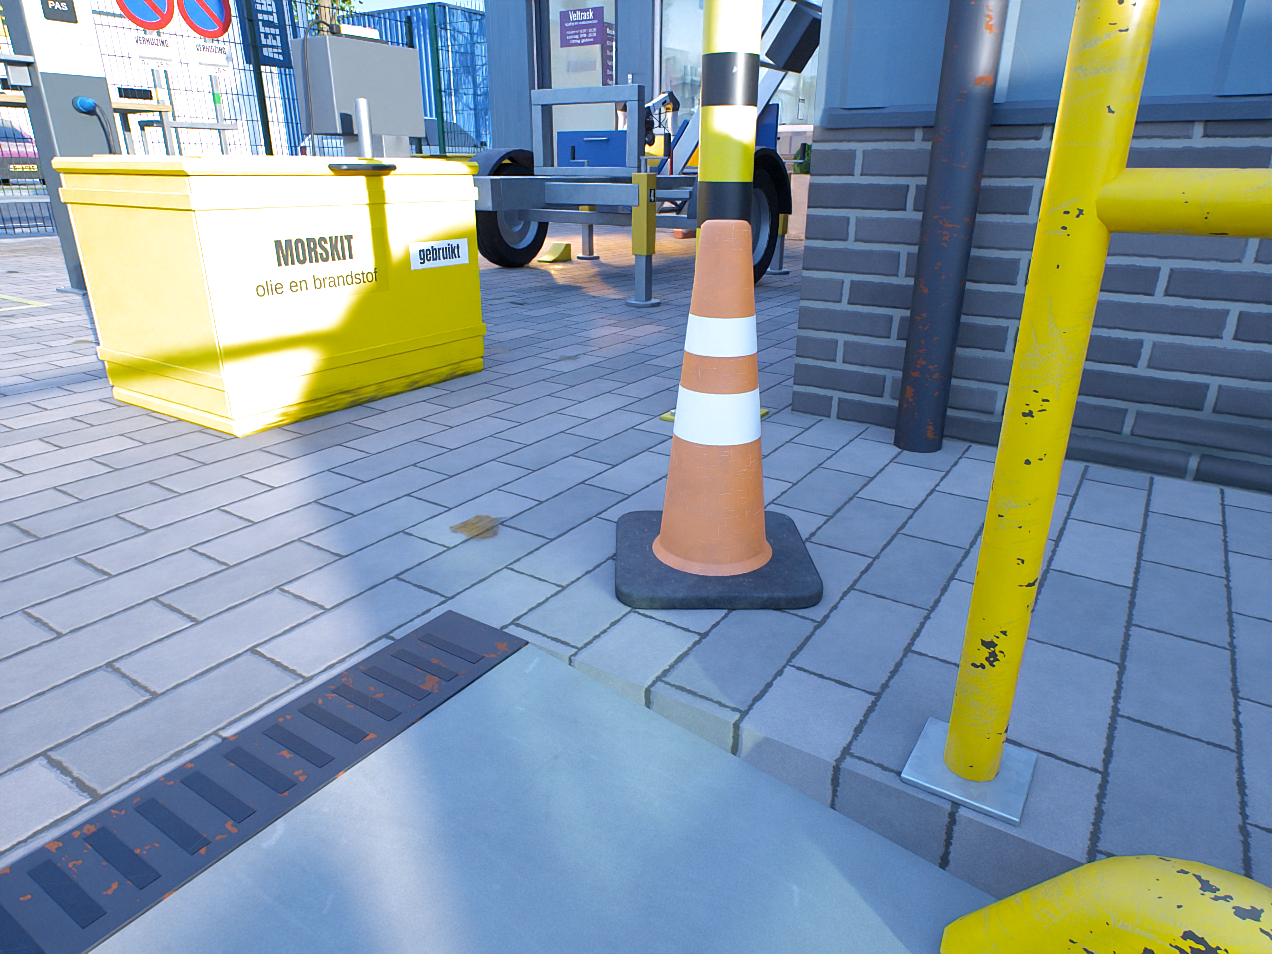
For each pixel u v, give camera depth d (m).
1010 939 0.580
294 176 1.612
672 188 4.102
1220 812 0.698
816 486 1.407
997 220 1.480
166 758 0.752
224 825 0.675
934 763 0.741
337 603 1.020
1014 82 1.401
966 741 0.712
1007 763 0.742
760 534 1.079
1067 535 1.226
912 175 1.536
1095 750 0.771
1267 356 1.323
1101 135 0.529
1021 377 0.602
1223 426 1.384
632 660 0.906
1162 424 1.432
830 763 0.754
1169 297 1.372
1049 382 0.590
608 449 1.584
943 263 1.451
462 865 0.667
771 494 1.371
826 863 0.712
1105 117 0.525
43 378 2.075
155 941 0.582
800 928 0.652
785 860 0.709
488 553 1.154
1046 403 0.595
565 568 1.113
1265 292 1.300
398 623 0.976
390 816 0.702
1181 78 1.277
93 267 1.738
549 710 0.845
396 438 1.639
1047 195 0.563
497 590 1.054
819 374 1.759
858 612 1.008
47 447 1.572
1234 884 0.500
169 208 1.502
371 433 1.668
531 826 0.710
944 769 0.734
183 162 1.424
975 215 1.437
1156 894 0.511
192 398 1.673
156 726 0.795
